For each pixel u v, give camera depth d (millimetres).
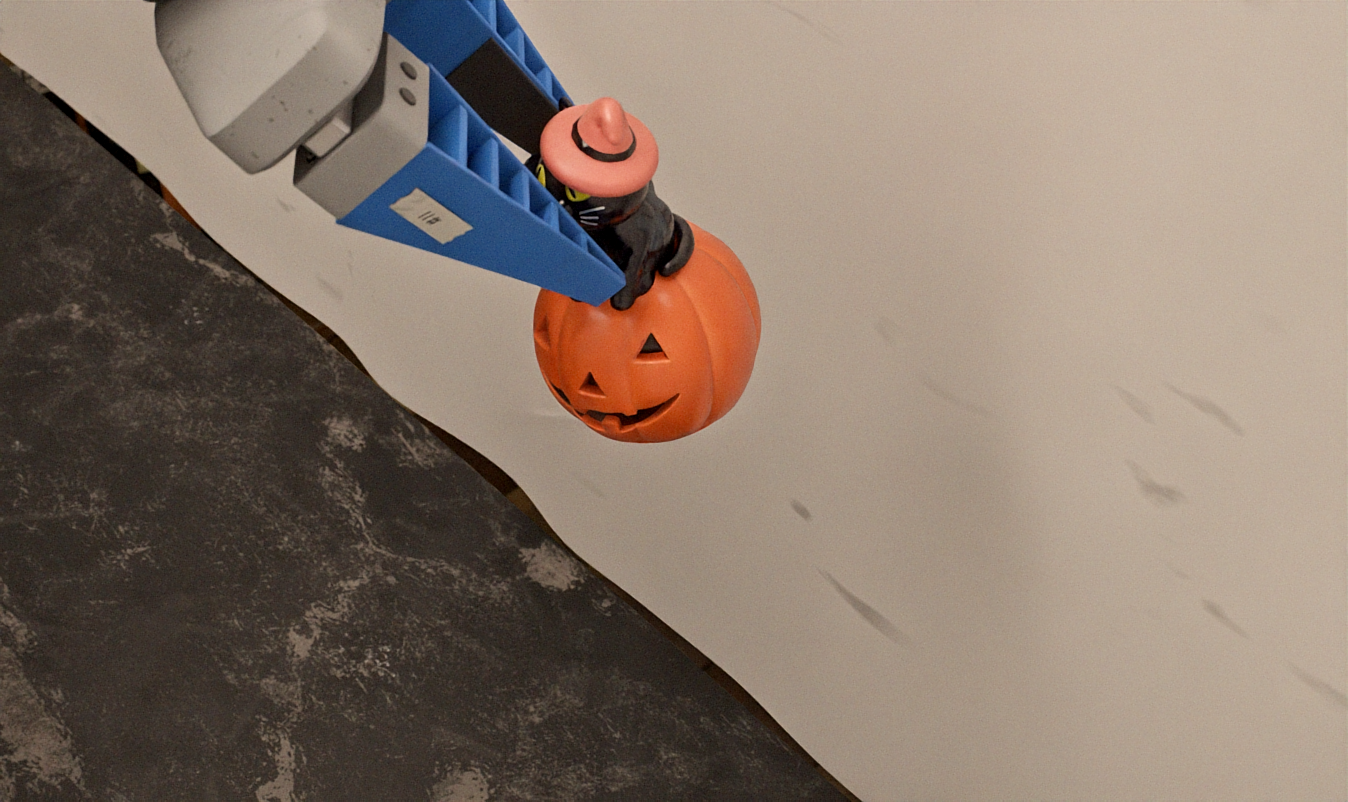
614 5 700
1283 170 536
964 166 613
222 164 965
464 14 514
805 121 660
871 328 678
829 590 760
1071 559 657
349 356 2231
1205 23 532
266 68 437
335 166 448
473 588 866
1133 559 639
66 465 899
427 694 827
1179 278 575
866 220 657
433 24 515
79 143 1050
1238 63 530
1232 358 576
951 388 661
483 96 527
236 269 993
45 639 833
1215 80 537
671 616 854
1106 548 644
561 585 870
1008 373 640
